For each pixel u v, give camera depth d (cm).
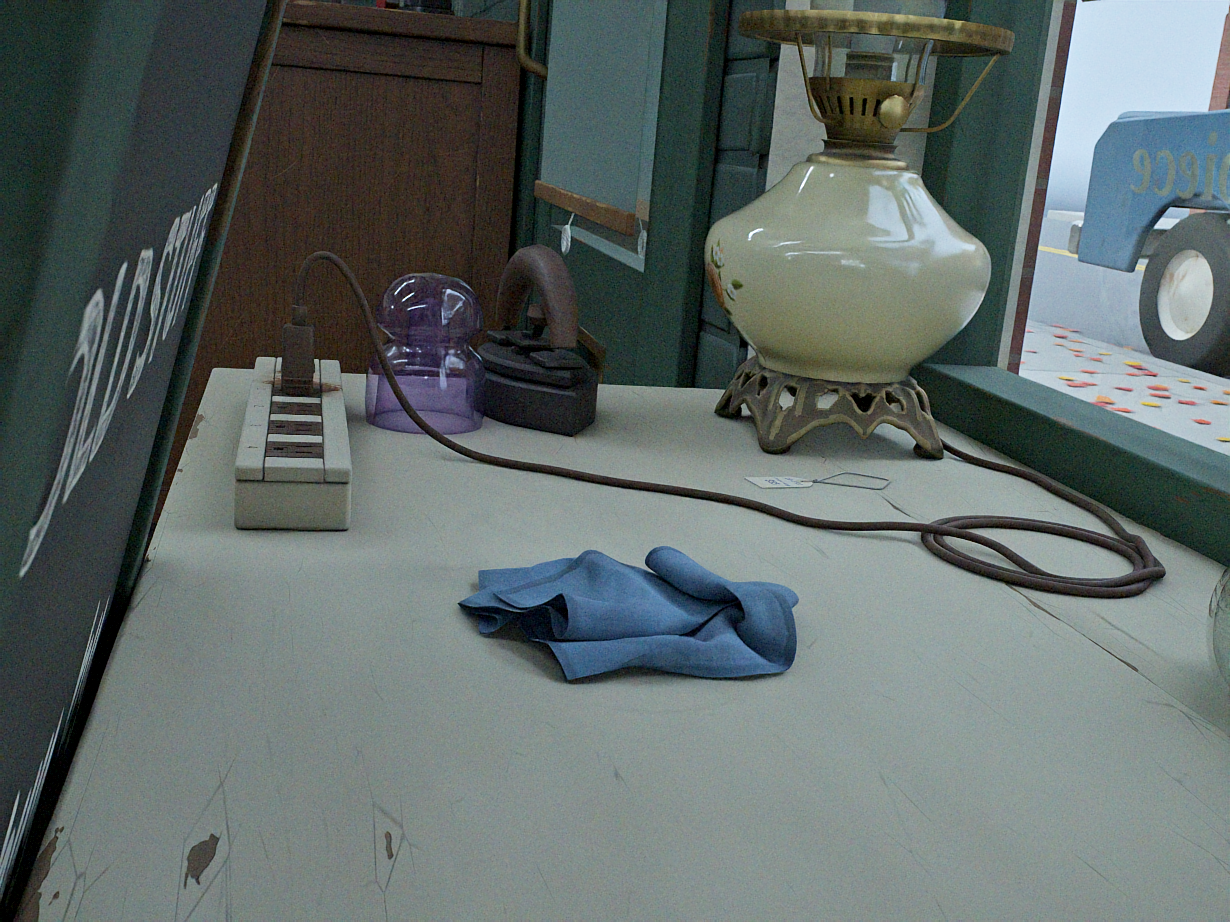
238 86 49.6
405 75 213.8
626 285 155.4
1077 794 47.0
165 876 37.6
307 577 61.9
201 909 36.2
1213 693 57.3
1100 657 60.3
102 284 23.1
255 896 36.9
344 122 214.4
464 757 45.8
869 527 75.7
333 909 36.6
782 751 48.3
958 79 109.4
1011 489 89.6
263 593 59.4
